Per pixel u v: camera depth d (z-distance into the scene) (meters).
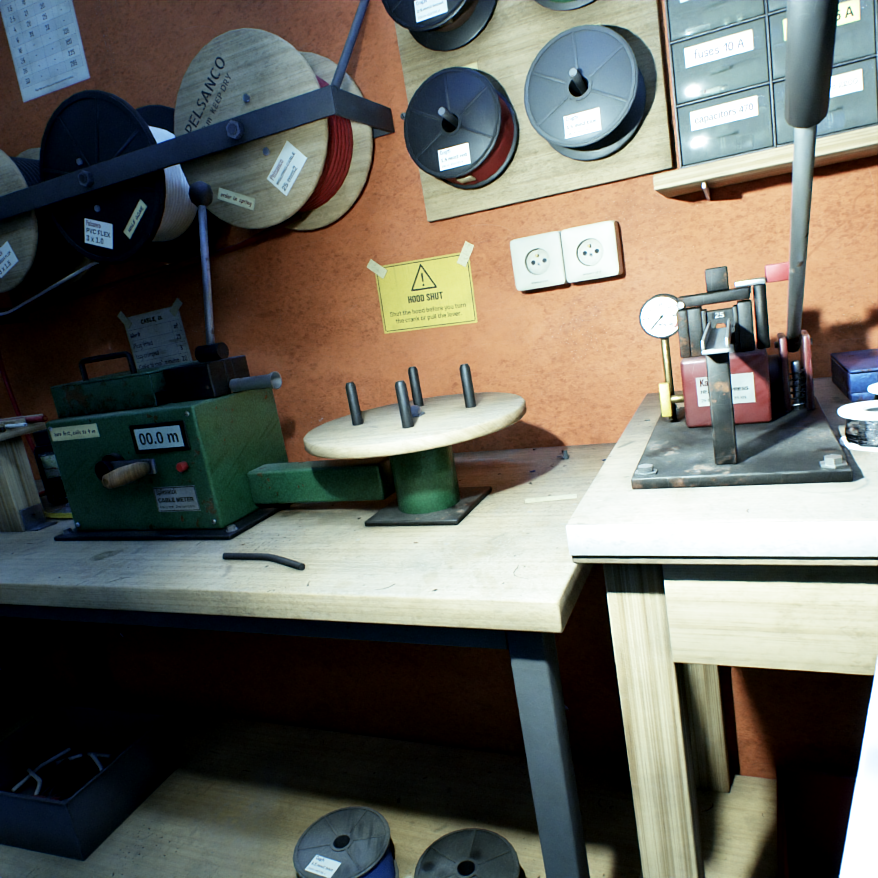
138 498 1.065
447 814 1.244
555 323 1.164
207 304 1.075
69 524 1.241
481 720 1.435
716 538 0.549
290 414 1.429
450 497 0.937
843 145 0.802
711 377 0.632
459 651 1.412
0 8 1.459
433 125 1.037
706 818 1.126
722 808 1.140
